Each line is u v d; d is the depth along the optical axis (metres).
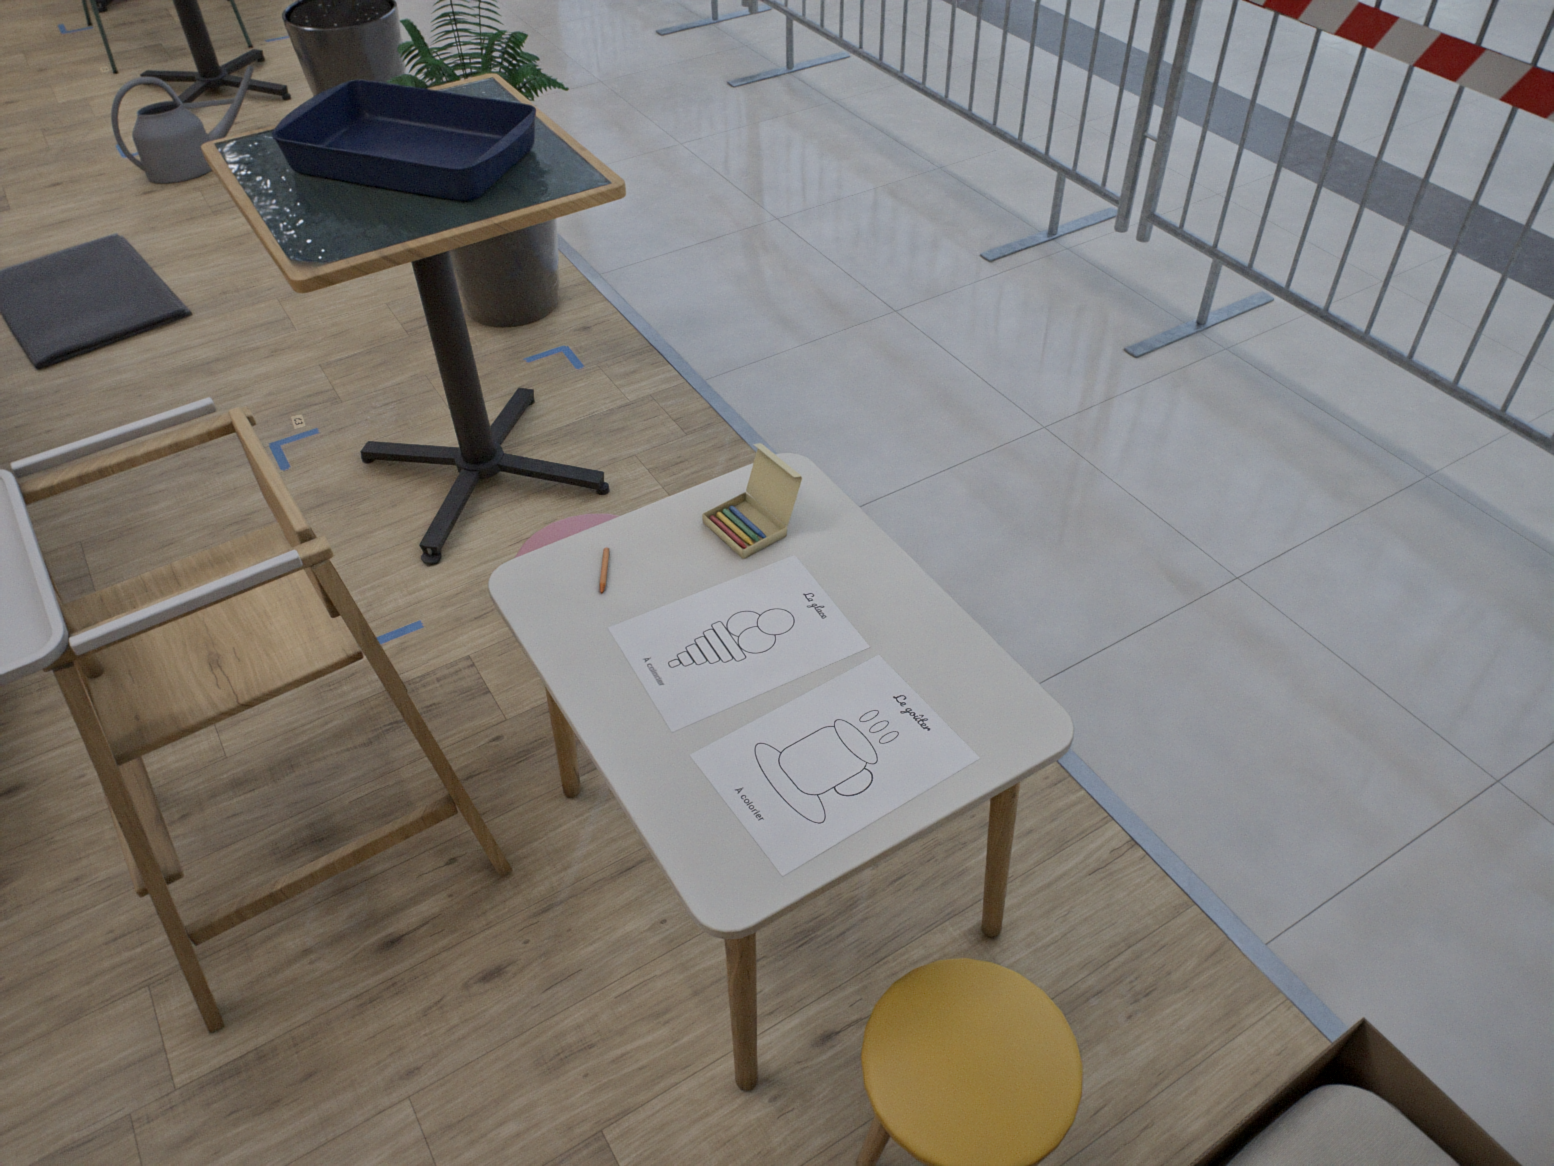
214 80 4.164
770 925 1.900
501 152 2.093
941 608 1.672
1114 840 2.005
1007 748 1.498
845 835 1.409
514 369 2.999
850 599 1.687
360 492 2.666
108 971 1.855
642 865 1.980
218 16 4.755
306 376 2.986
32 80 4.320
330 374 2.991
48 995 1.828
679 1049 1.758
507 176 2.141
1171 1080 1.719
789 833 1.412
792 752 1.496
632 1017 1.794
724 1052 1.754
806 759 1.489
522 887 1.953
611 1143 1.664
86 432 2.832
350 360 3.034
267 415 2.873
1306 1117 1.541
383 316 3.179
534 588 1.709
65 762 2.142
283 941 1.888
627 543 1.774
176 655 1.624
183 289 3.287
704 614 1.668
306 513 2.617
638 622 1.658
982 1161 1.369
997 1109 1.411
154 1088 1.725
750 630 1.645
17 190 3.713
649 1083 1.723
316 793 2.089
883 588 1.702
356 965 1.858
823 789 1.456
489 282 3.021
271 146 2.238
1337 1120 1.533
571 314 3.177
